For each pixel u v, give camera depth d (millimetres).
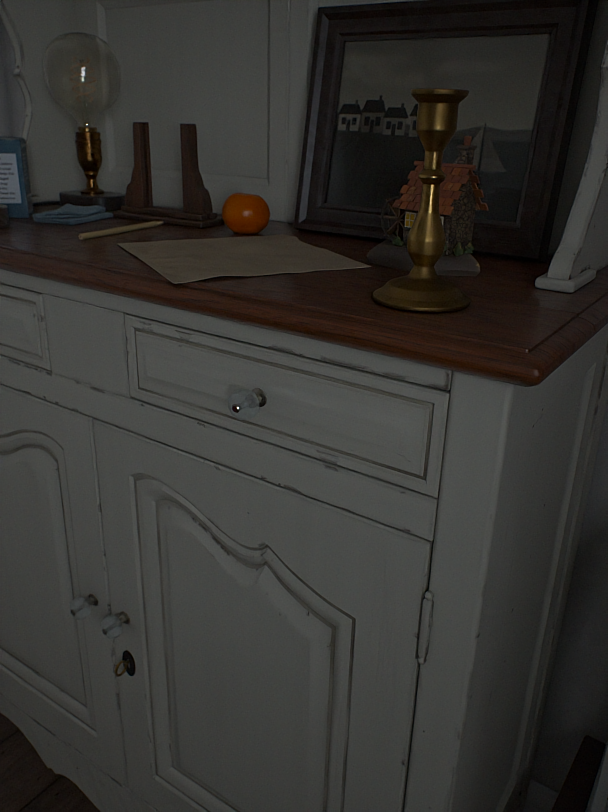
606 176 699
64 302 802
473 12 806
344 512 655
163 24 1093
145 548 857
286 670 776
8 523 1040
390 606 656
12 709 1226
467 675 629
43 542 998
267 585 756
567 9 752
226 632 818
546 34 778
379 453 610
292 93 992
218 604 811
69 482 905
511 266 787
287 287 666
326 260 787
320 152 944
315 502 672
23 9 1111
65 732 1131
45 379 868
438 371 555
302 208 965
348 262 780
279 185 1050
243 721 851
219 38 1043
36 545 1012
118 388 792
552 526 838
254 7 994
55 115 1200
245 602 782
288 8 957
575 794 936
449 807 692
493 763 884
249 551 751
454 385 550
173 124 1141
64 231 939
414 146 880
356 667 706
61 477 916
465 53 830
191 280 677
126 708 995
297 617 745
